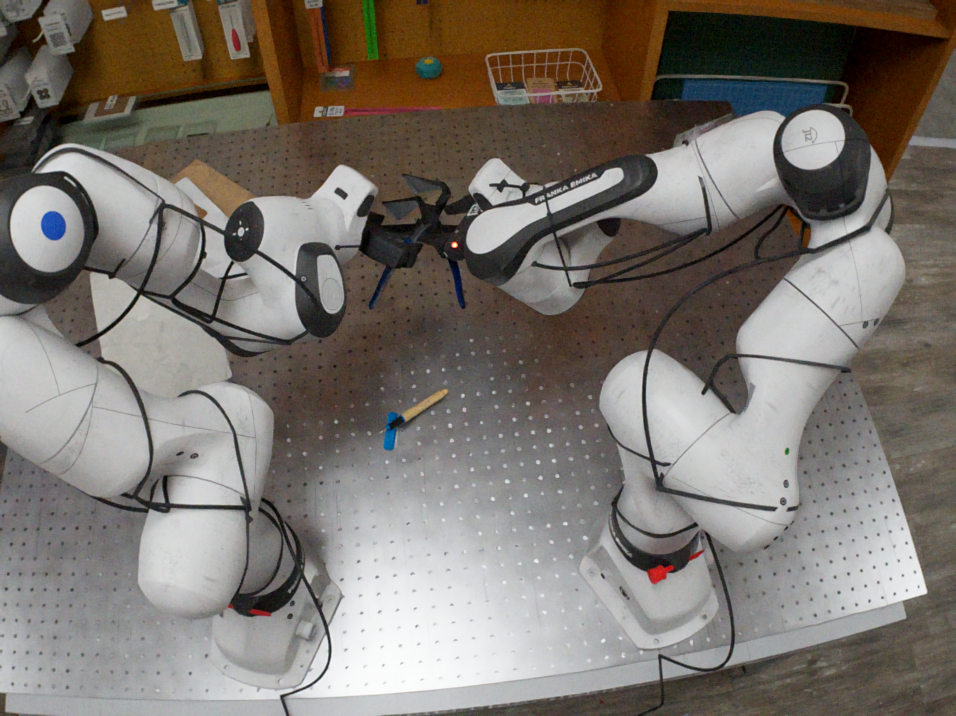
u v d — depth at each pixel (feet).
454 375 3.969
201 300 2.783
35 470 3.626
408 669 3.150
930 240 7.983
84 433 1.879
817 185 2.159
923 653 5.401
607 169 2.738
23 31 5.414
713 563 3.407
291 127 5.049
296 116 5.817
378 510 3.561
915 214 8.212
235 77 6.310
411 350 4.052
